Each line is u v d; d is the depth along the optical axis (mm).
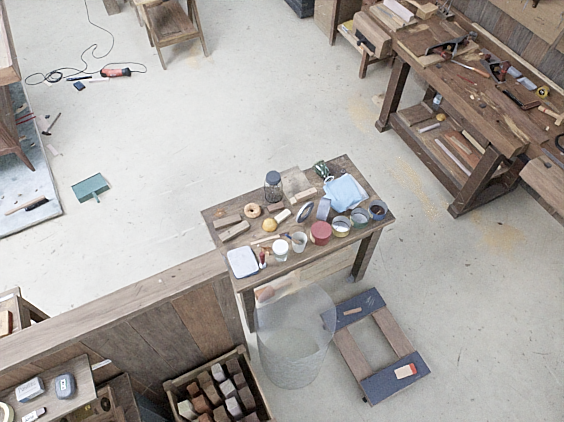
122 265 2840
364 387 2264
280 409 2342
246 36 4310
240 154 3404
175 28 3913
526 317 2643
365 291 2576
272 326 2606
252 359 2494
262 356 2504
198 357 1985
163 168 3319
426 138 3238
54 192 3099
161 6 4101
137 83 3893
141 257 2875
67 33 4331
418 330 2594
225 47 4205
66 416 1543
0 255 2881
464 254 2894
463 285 2764
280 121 3618
